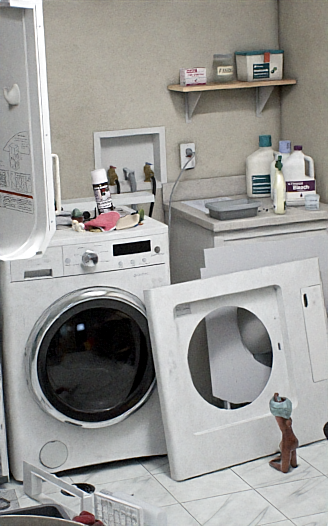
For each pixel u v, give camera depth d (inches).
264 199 224.16
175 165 225.57
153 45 219.67
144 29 218.51
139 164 226.79
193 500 181.89
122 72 218.60
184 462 188.88
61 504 182.18
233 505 179.51
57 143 216.91
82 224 188.41
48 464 190.29
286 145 220.02
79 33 214.50
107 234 186.23
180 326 191.42
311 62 216.66
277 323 201.14
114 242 186.85
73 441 190.78
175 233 222.29
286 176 214.70
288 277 200.49
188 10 220.72
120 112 219.90
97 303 185.83
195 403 192.35
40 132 162.73
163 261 190.98
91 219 198.33
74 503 182.61
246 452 194.94
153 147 226.88
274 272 199.06
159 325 187.46
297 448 200.40
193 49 222.47
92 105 217.83
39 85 161.27
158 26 219.31
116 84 218.64
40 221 166.37
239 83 219.14
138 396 191.17
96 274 186.74
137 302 188.12
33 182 165.97
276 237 209.71
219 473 191.51
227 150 228.64
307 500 180.14
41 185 164.77
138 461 197.90
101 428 191.94
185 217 215.46
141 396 191.27
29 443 188.80
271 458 196.65
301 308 201.64
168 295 188.47
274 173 220.80
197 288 191.25
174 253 224.00
